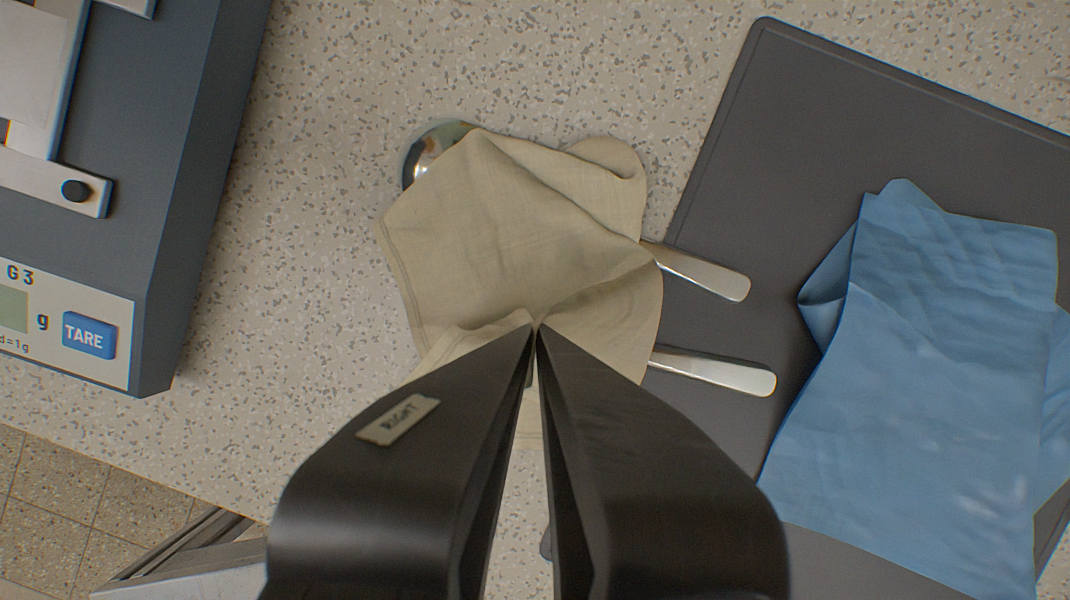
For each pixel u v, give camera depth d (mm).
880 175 211
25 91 176
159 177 183
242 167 217
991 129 208
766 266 216
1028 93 208
